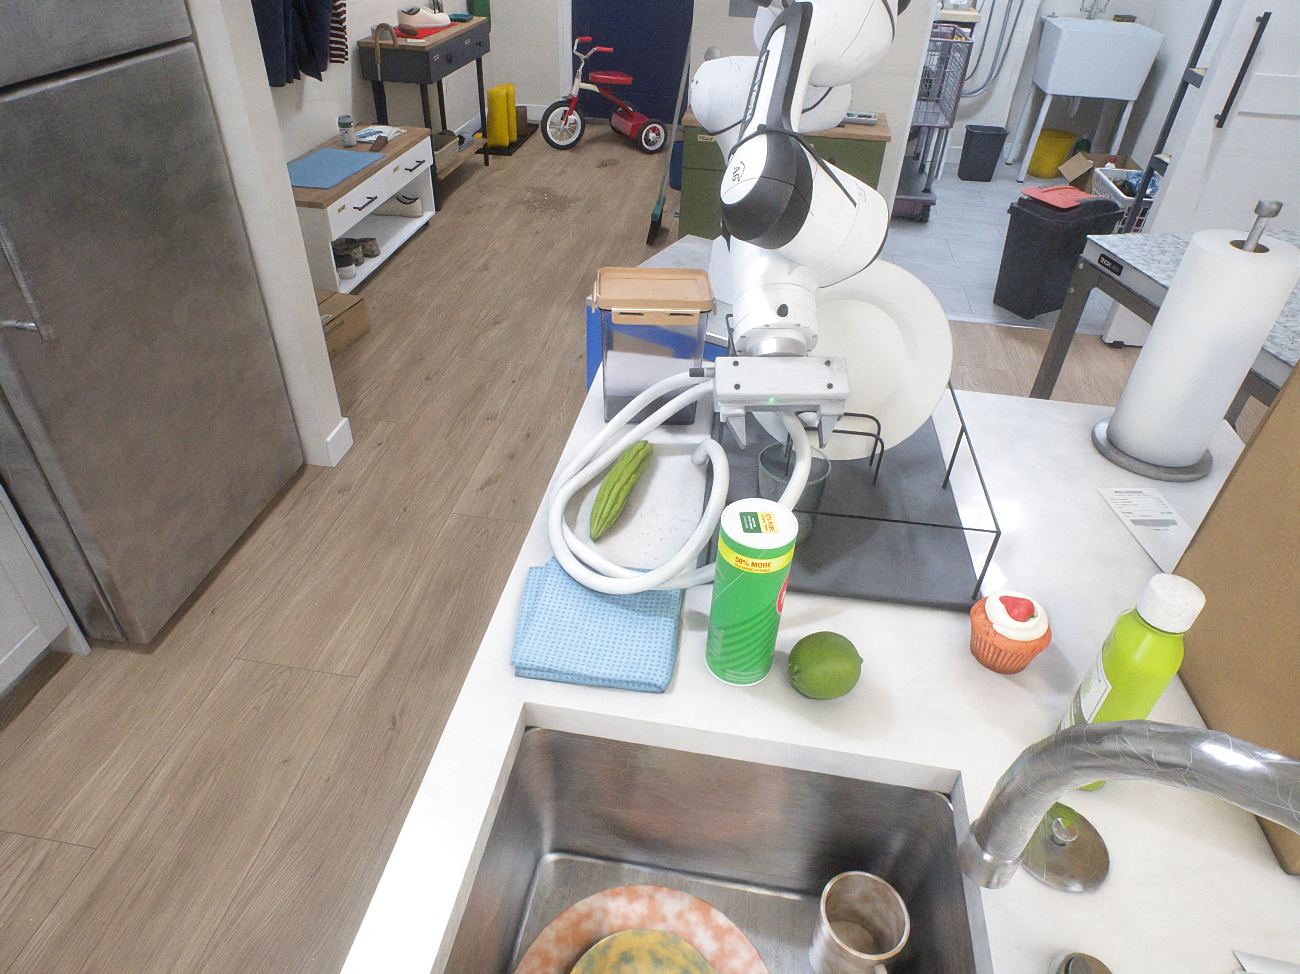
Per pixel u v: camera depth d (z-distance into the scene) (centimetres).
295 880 154.3
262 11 305.2
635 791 82.5
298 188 324.7
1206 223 311.1
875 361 103.7
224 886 152.9
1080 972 57.9
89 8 154.2
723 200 78.4
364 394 291.7
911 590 89.1
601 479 104.9
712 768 78.7
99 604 185.8
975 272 402.3
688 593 89.1
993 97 527.1
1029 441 115.7
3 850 156.7
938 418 119.6
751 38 303.5
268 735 179.1
